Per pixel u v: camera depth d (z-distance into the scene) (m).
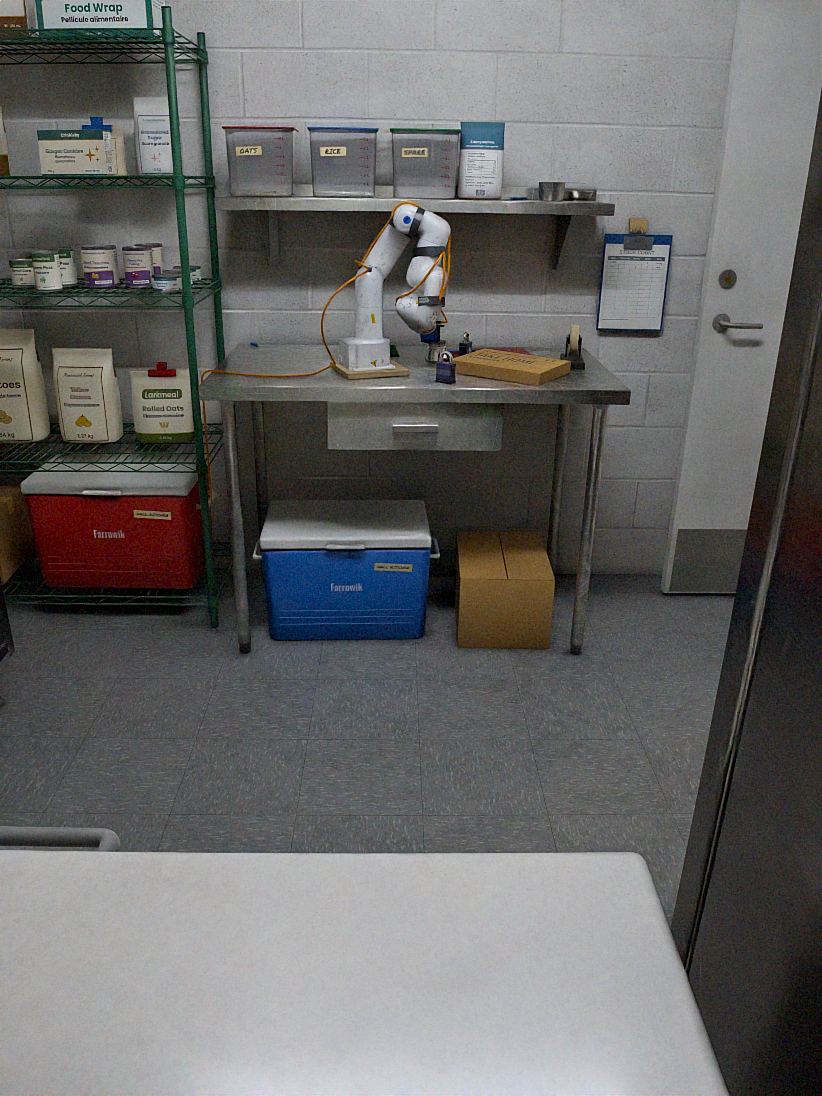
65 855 0.746
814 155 0.624
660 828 2.025
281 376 2.456
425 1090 0.555
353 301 2.914
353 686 2.580
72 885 0.714
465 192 2.577
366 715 2.442
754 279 2.722
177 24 2.569
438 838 1.987
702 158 2.749
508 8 2.569
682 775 2.209
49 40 2.160
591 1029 0.598
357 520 2.810
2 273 2.852
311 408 3.059
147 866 0.737
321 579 2.733
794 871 0.647
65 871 0.728
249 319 2.931
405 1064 0.572
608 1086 0.558
